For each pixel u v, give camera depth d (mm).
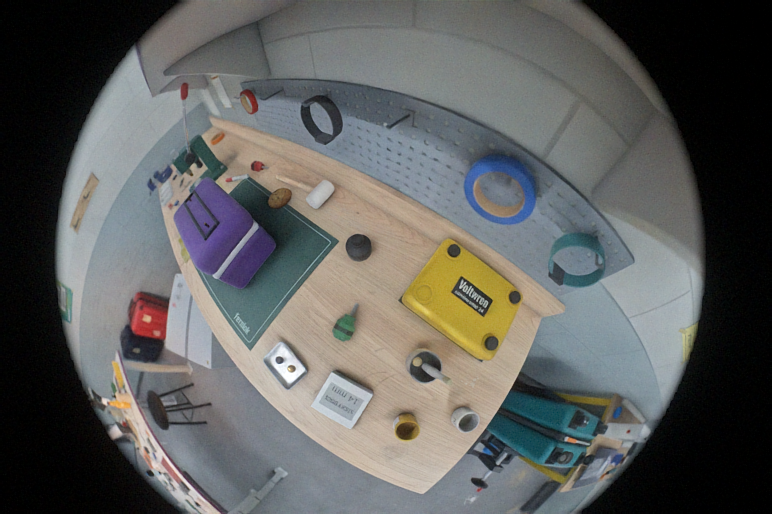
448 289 380
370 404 363
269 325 427
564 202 200
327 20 159
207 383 1021
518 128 187
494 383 370
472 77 168
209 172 639
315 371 390
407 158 350
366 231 528
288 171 629
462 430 298
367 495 723
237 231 343
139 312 737
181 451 558
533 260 328
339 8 132
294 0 98
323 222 540
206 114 813
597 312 273
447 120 236
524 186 201
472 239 419
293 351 407
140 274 829
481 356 336
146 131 444
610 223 159
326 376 387
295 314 441
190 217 325
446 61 166
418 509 626
